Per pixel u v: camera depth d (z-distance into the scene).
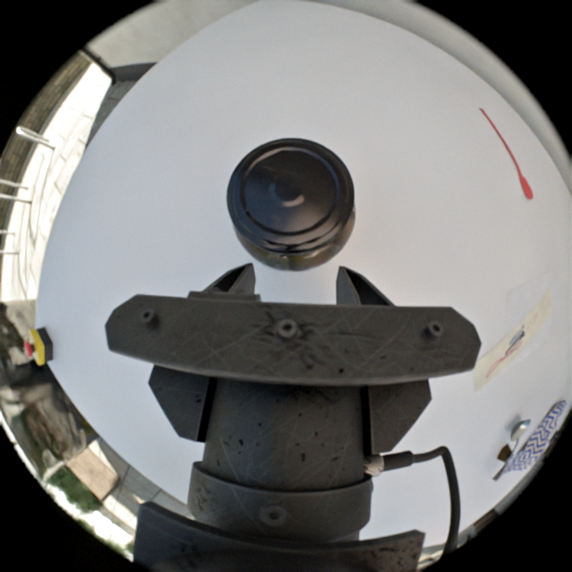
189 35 0.490
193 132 0.239
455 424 0.223
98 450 1.392
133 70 0.903
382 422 0.057
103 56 0.596
